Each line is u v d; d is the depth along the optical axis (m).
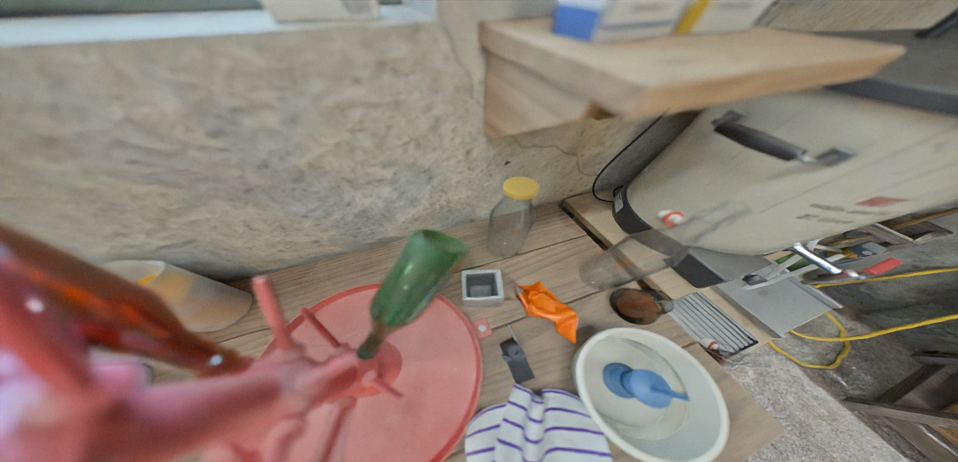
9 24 0.202
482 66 0.274
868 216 0.312
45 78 0.178
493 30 0.213
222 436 0.138
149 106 0.211
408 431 0.331
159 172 0.263
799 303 0.774
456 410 0.347
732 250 0.446
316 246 0.494
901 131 0.230
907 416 0.843
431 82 0.272
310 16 0.217
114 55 0.179
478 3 0.221
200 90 0.213
